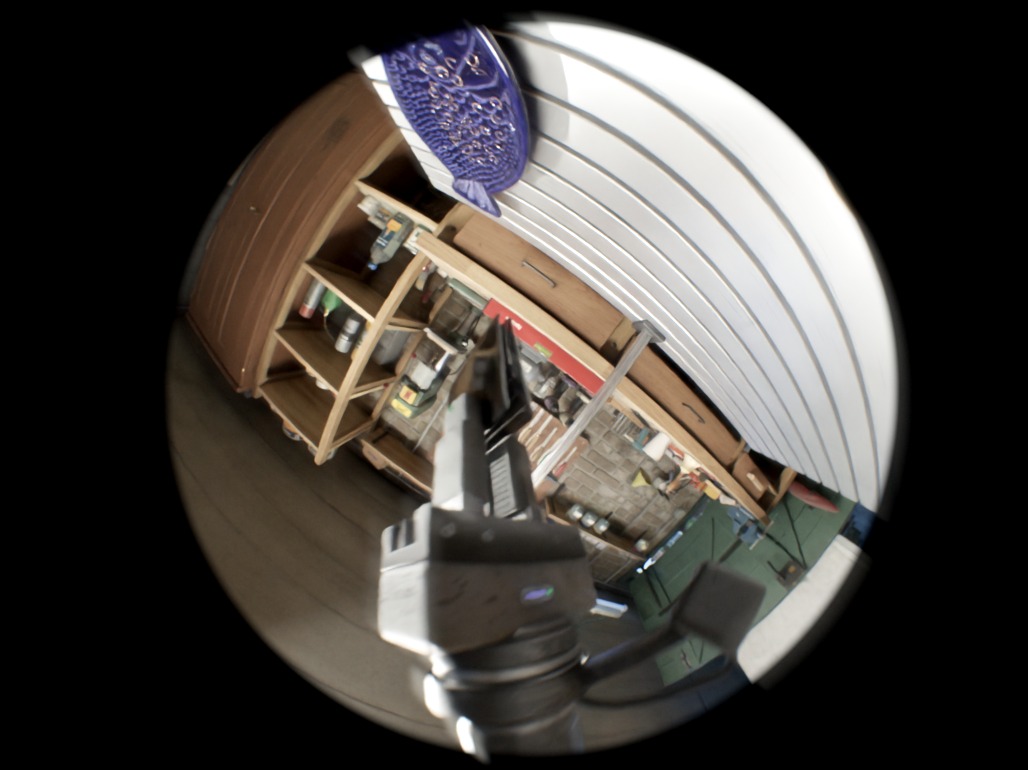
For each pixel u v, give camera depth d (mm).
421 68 108
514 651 55
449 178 364
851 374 126
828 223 70
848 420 160
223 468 574
